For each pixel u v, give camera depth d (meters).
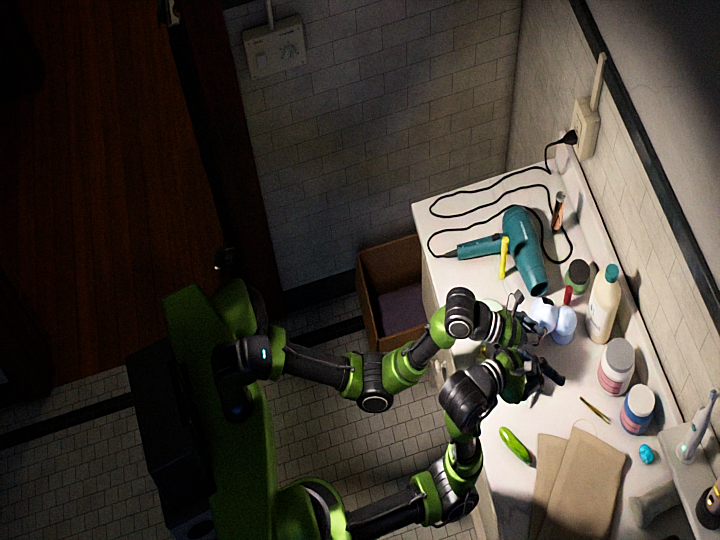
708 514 1.701
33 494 3.029
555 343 2.132
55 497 3.016
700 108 1.600
